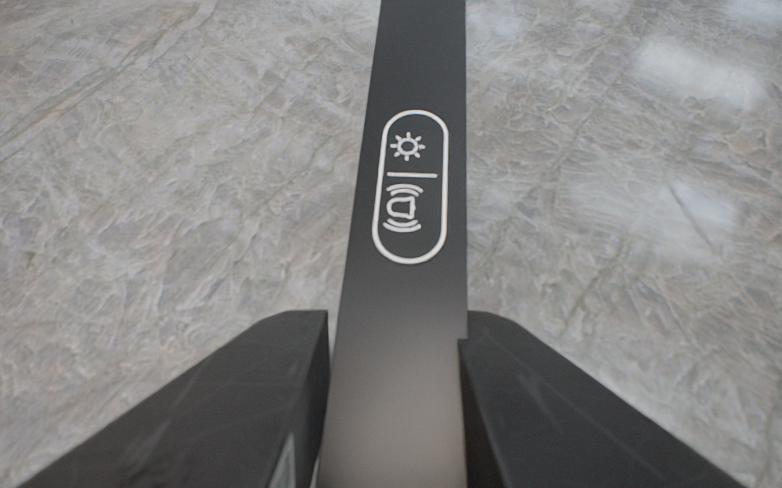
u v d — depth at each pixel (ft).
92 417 0.479
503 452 0.170
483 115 0.651
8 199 0.622
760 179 0.577
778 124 0.617
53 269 0.566
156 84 0.715
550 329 0.499
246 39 0.756
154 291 0.545
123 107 0.695
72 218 0.601
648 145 0.611
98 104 0.701
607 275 0.525
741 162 0.590
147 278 0.554
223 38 0.760
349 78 0.700
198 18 0.789
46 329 0.529
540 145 0.620
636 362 0.478
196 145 0.651
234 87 0.703
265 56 0.734
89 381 0.497
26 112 0.700
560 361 0.240
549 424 0.187
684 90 0.654
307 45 0.741
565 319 0.503
